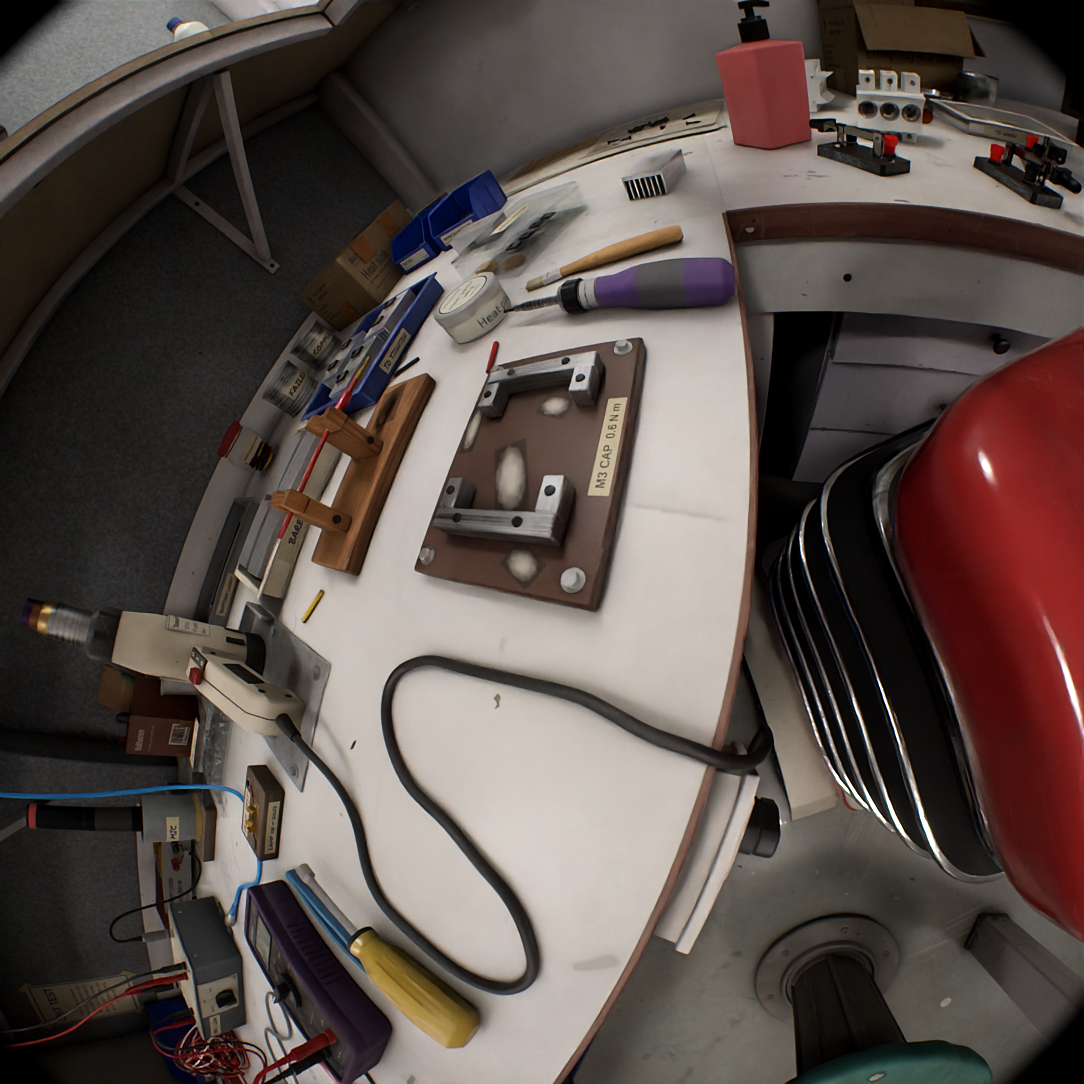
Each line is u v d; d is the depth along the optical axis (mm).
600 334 213
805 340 516
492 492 192
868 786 271
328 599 268
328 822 188
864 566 244
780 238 205
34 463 244
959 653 96
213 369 503
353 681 218
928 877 304
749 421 142
